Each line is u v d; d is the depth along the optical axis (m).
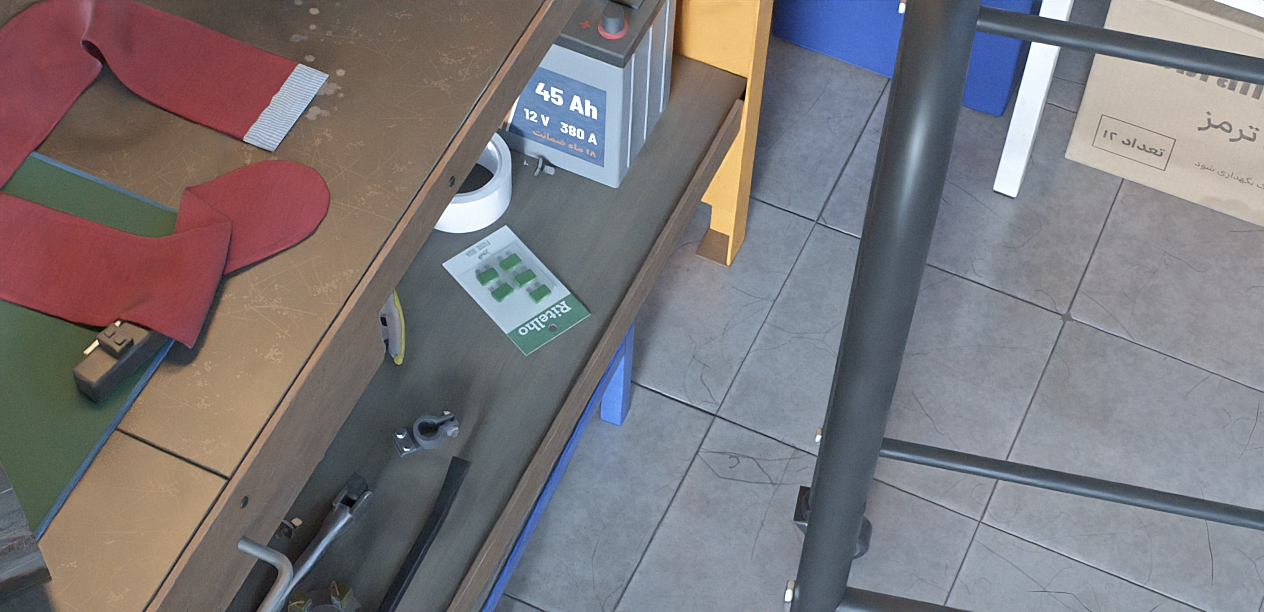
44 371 1.258
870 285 0.990
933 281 2.377
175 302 1.264
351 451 1.922
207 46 1.403
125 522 1.206
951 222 2.424
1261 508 2.224
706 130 2.140
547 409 1.952
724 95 2.166
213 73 1.390
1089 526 2.207
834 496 1.144
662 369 2.303
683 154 2.122
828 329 2.338
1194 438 2.270
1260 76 1.502
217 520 1.212
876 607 1.255
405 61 1.403
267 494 1.315
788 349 2.322
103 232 1.313
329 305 1.293
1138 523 2.210
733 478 2.230
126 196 1.332
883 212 0.950
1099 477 2.240
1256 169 2.364
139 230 1.317
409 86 1.391
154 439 1.237
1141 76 2.329
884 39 2.477
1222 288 2.382
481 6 1.432
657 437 2.255
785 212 2.426
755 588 2.158
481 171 2.104
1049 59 2.246
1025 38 1.523
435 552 1.867
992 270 2.388
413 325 2.000
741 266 2.382
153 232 1.317
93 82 1.387
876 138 2.490
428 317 2.005
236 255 1.306
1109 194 2.453
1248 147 2.344
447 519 1.886
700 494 2.218
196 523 1.207
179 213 1.314
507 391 1.962
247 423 1.245
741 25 2.124
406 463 1.917
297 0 1.431
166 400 1.253
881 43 2.484
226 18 1.421
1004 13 1.521
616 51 1.935
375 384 1.962
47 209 1.322
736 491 2.221
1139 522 2.211
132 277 1.294
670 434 2.258
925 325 2.344
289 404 1.253
